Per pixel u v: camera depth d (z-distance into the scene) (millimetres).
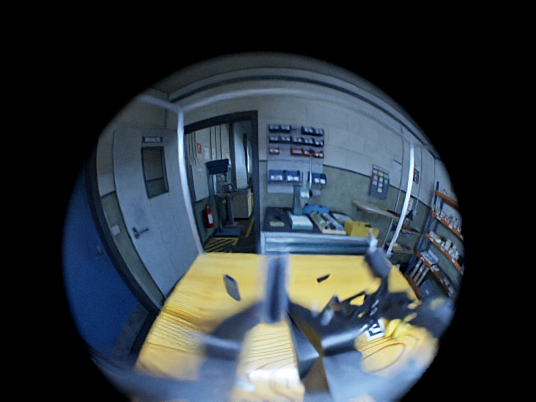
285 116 839
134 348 715
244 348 67
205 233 2520
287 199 1391
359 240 833
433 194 738
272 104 756
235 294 430
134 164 563
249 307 78
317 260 653
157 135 631
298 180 1071
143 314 1062
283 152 1083
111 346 424
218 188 2943
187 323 361
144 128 449
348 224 840
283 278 90
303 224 893
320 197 1333
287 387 208
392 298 117
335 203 1347
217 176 2774
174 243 1295
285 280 91
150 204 881
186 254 1526
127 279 810
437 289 750
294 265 625
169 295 1241
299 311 69
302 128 836
